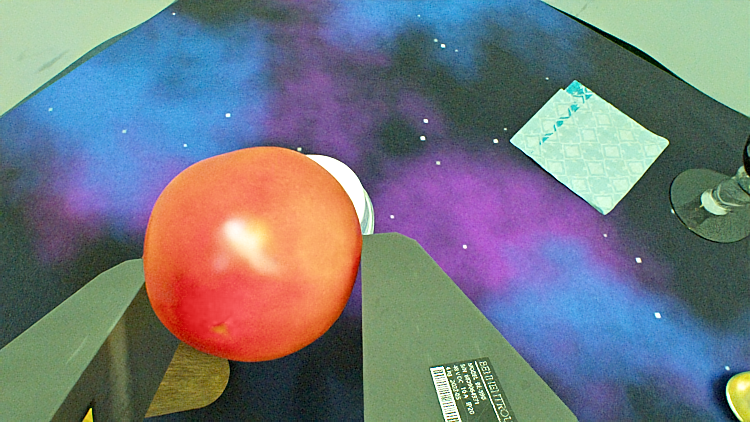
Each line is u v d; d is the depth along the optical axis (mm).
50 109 413
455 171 387
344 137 401
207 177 91
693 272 349
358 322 332
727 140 401
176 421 304
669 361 321
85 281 345
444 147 397
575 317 334
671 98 421
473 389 69
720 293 342
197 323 85
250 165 92
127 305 97
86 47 439
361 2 473
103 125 406
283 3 472
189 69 434
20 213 369
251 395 311
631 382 315
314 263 89
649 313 336
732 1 357
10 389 79
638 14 421
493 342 77
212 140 399
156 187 379
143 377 100
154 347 106
